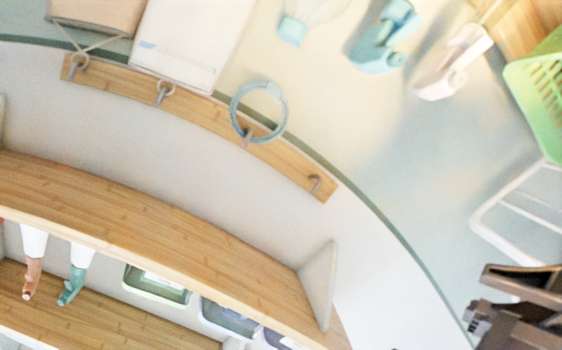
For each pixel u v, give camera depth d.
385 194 0.280
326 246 0.392
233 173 0.357
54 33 0.220
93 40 0.228
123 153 0.373
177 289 0.418
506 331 0.063
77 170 0.401
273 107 0.256
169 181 0.397
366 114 0.206
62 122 0.341
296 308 0.367
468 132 0.141
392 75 0.150
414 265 0.344
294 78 0.212
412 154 0.211
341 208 0.335
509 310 0.080
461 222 0.234
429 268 0.331
